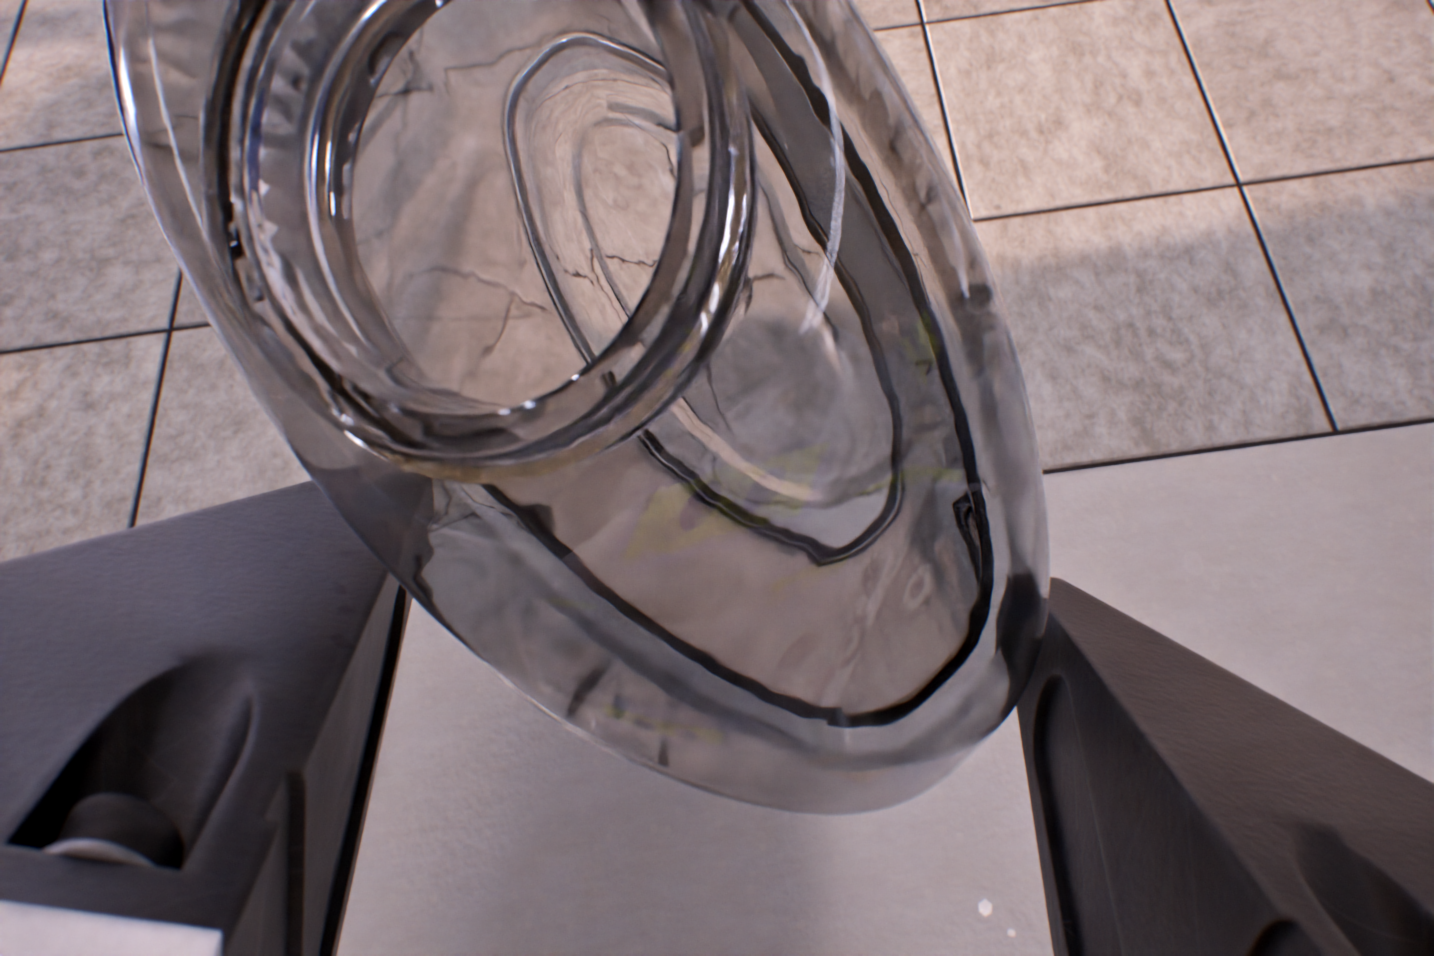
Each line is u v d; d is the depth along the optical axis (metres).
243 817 0.064
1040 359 1.501
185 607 0.084
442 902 0.323
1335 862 0.084
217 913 0.058
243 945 0.059
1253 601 0.348
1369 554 0.352
